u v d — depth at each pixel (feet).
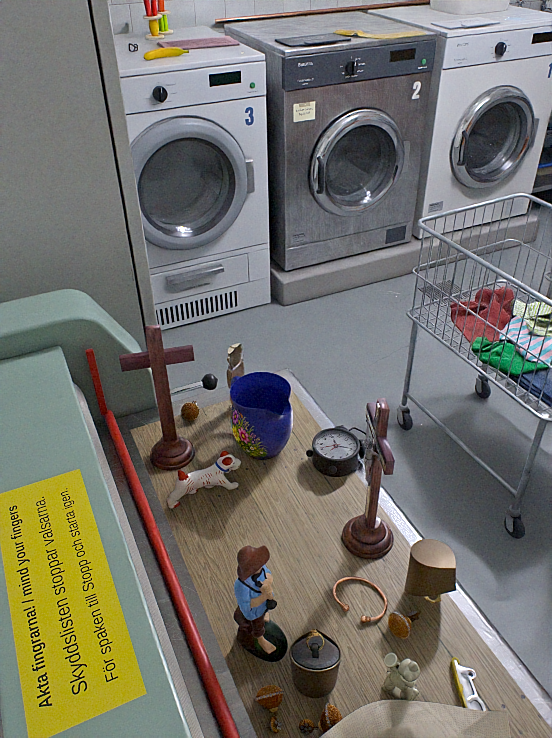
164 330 9.651
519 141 10.509
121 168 3.572
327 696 2.394
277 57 8.322
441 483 7.148
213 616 2.660
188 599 2.729
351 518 3.057
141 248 3.893
